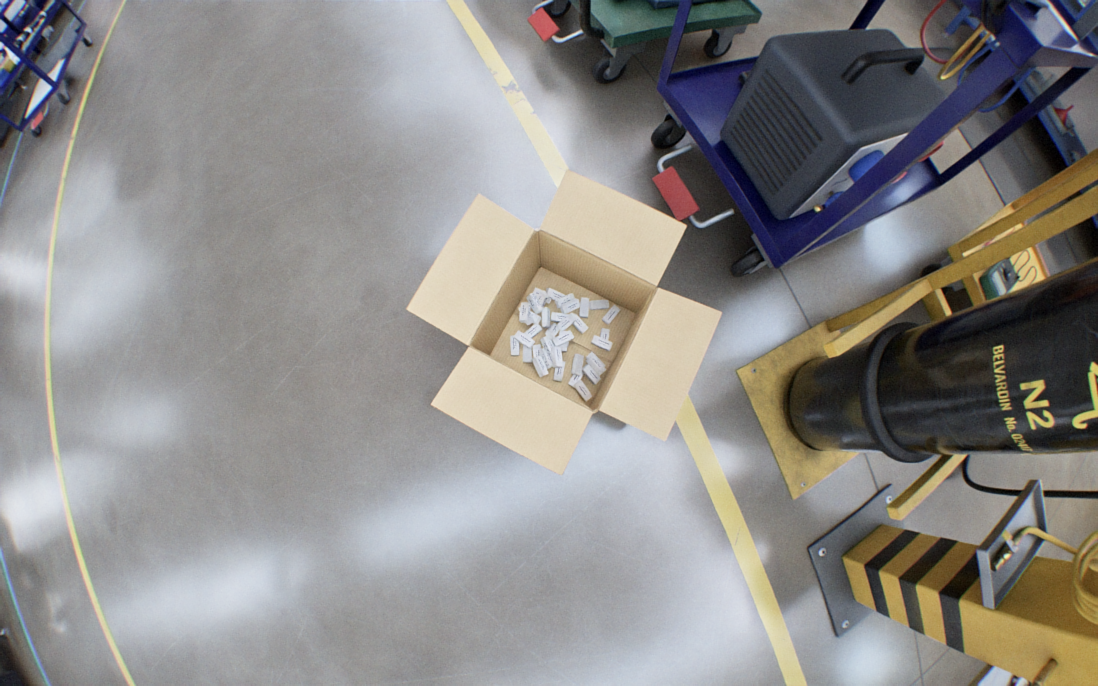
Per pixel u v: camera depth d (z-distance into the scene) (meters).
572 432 0.688
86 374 0.913
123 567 0.793
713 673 0.775
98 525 0.815
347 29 1.153
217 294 0.960
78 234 1.025
